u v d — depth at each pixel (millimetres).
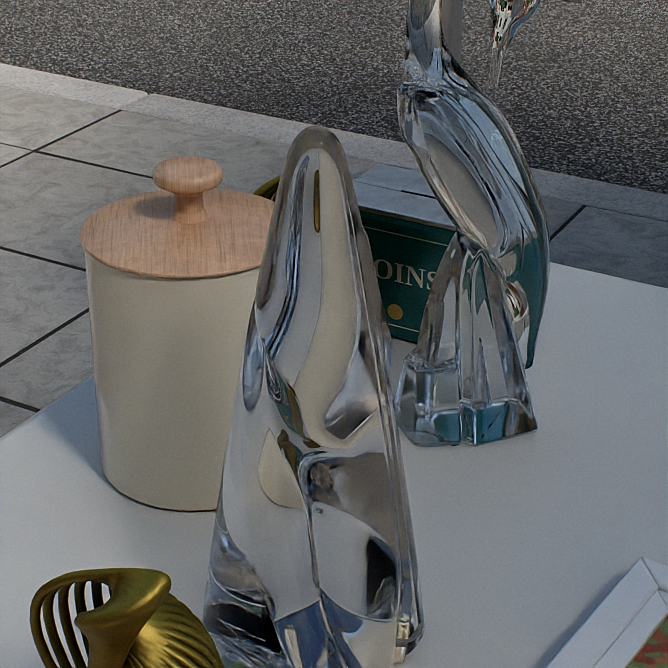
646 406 879
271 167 3266
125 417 758
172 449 755
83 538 753
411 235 913
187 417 745
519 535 760
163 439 753
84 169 3246
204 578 725
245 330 733
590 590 719
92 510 776
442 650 678
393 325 948
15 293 2685
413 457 826
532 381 905
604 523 770
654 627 672
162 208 765
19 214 3015
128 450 767
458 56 1826
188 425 747
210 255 720
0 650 675
